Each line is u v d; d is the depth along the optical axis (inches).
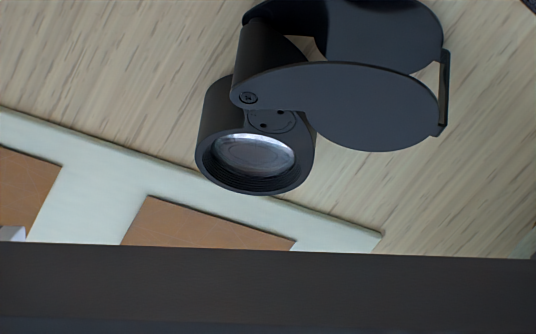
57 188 15.30
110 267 5.25
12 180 15.21
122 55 13.73
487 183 14.87
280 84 12.39
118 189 15.24
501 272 5.36
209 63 13.73
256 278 5.19
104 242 16.04
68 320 4.70
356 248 15.77
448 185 14.95
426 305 4.96
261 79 12.36
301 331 4.70
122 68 13.87
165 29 13.40
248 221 15.52
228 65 13.73
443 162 14.65
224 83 13.63
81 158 14.86
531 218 15.29
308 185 15.12
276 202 15.26
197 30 13.38
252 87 12.48
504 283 5.23
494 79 13.61
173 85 14.02
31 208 15.60
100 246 5.50
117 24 13.39
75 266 5.25
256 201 15.22
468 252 15.87
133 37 13.52
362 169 14.84
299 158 13.51
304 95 12.49
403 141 12.91
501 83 13.65
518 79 13.59
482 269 5.39
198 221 15.52
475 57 13.39
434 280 5.24
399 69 13.49
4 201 15.53
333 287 5.12
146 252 5.45
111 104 14.31
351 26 13.03
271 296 4.99
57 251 5.42
